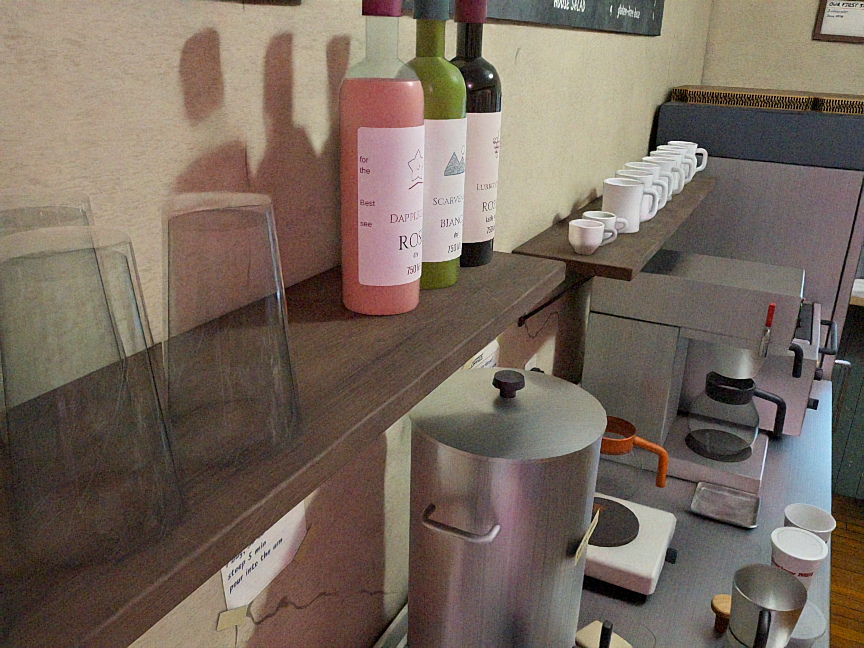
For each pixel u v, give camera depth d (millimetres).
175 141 588
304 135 736
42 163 488
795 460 1779
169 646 696
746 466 1651
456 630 893
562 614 903
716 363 1631
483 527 827
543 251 1326
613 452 1530
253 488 416
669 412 1710
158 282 600
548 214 1496
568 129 1510
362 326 654
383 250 655
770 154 2119
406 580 1191
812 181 2091
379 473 1030
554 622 898
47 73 478
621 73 1813
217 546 377
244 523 394
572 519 850
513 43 1168
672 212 1672
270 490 415
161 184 583
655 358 1625
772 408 1829
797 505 1415
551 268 838
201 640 739
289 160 722
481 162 789
